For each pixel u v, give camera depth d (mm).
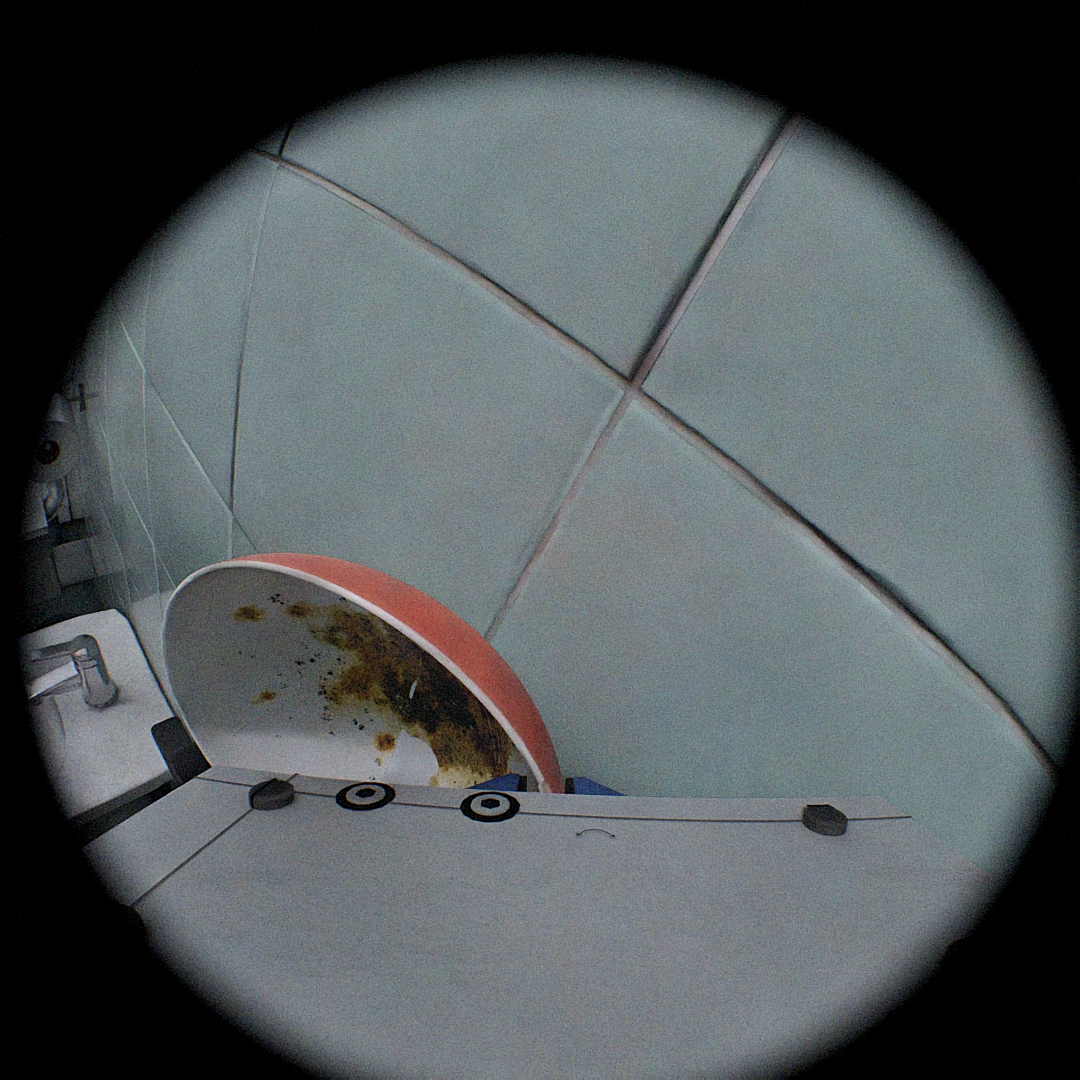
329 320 169
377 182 135
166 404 317
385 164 131
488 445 140
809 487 92
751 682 112
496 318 125
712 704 120
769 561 102
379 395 163
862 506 87
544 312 116
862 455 85
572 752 157
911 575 85
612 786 150
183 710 128
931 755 91
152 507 421
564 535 133
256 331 205
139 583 586
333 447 190
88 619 726
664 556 116
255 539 269
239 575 108
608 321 107
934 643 87
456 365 138
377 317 153
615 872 51
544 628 148
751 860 53
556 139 99
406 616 84
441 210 125
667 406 105
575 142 97
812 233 78
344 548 207
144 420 372
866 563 90
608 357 110
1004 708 82
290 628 133
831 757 105
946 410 74
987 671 81
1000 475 72
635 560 121
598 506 123
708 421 101
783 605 102
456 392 141
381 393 162
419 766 153
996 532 75
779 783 115
